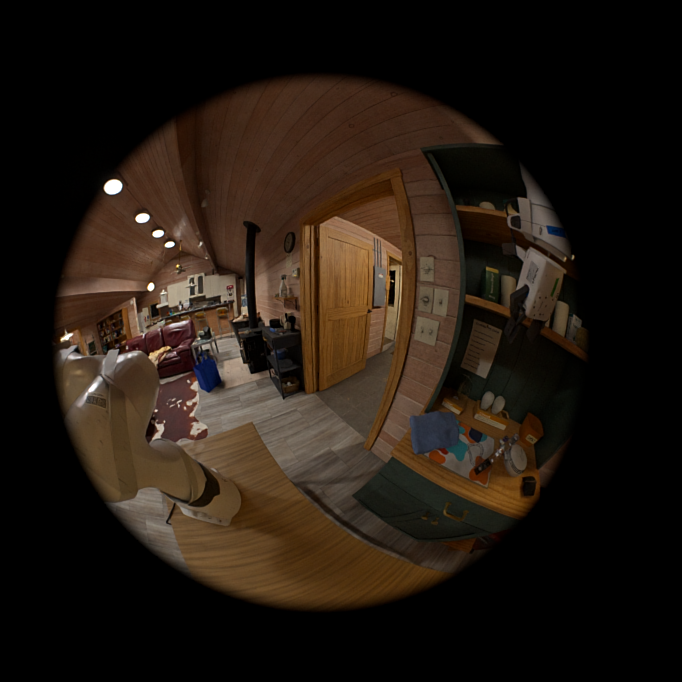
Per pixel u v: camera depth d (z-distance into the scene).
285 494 0.204
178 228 1.507
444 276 0.398
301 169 0.524
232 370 2.234
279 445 1.061
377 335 2.695
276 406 1.556
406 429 0.680
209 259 2.997
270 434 1.170
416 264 0.490
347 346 1.914
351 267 1.565
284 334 1.466
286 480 0.246
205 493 0.085
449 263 0.356
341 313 1.661
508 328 0.081
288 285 1.631
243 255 3.061
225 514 0.087
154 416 0.795
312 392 1.814
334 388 1.902
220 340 3.745
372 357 2.753
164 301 3.688
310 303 1.423
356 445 1.065
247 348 1.998
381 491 0.333
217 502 0.096
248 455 0.301
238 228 1.696
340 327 1.729
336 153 0.319
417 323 0.564
